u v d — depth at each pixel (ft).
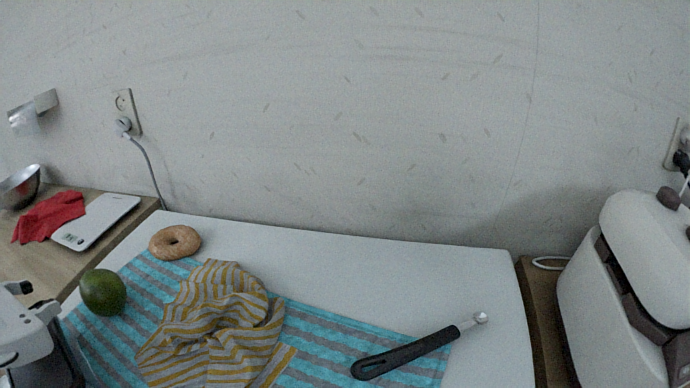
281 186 1.779
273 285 1.227
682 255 0.452
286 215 1.919
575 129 1.108
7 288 0.626
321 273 1.286
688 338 0.315
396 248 1.411
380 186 1.621
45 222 1.730
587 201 1.313
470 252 1.347
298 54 1.258
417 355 0.839
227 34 1.243
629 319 0.581
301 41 1.212
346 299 1.151
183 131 1.685
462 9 0.942
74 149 2.083
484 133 1.285
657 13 0.459
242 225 1.616
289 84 1.367
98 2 1.139
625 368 0.496
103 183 2.252
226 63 1.351
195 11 1.172
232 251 1.425
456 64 1.118
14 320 0.449
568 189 1.314
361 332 0.991
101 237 1.639
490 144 1.310
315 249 1.429
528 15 0.855
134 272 1.252
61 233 1.579
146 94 1.563
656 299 0.480
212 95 1.488
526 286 1.448
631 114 0.918
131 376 0.753
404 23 1.057
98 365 0.758
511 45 0.979
